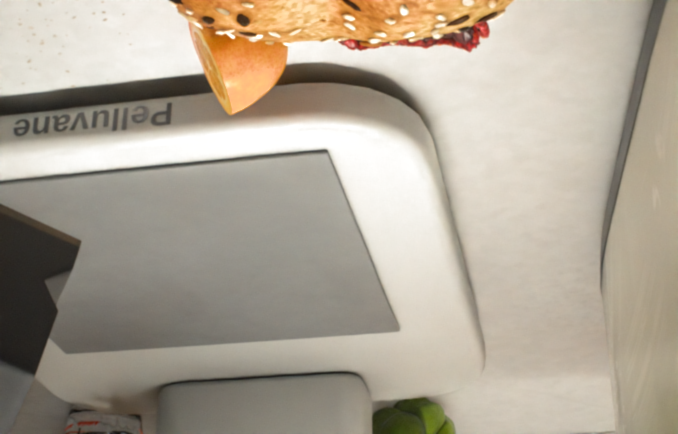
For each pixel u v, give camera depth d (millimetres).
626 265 348
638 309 331
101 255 389
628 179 340
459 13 232
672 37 277
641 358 329
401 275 405
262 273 400
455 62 333
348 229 373
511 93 346
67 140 337
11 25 317
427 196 359
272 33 245
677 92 274
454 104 350
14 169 345
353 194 358
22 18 315
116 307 424
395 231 378
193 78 339
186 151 337
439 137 366
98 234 376
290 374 482
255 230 374
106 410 520
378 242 384
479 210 405
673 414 289
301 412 473
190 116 332
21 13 313
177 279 404
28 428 600
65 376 486
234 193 354
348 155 339
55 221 369
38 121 341
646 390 323
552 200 399
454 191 394
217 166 341
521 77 339
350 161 342
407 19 231
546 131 363
